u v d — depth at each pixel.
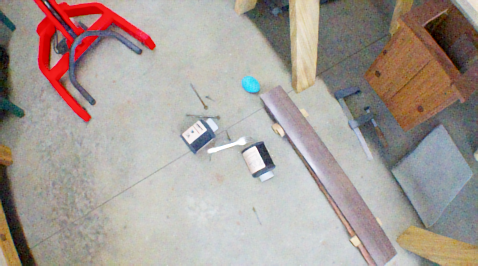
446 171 0.951
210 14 1.215
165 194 0.976
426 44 0.694
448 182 0.933
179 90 1.100
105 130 1.057
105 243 0.919
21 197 0.970
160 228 0.939
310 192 0.967
